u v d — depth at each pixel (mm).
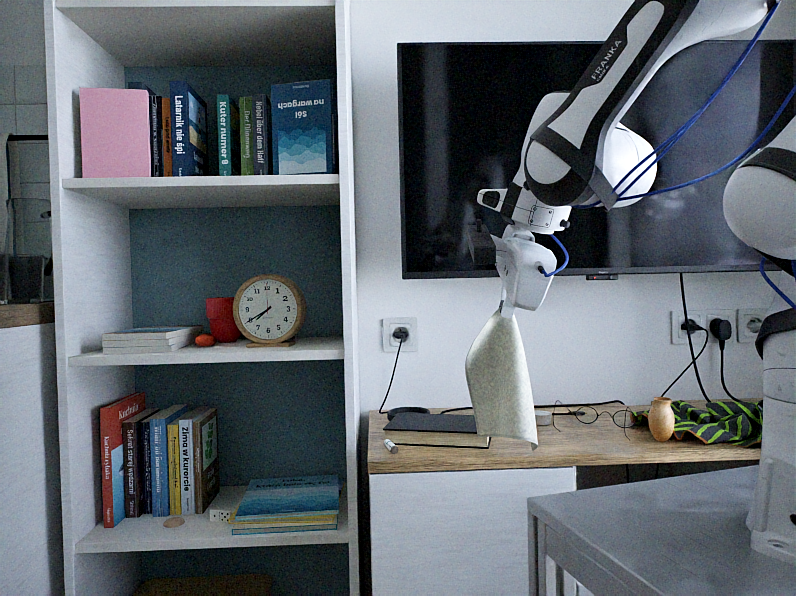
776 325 559
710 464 1214
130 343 1084
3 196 1253
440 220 1245
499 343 865
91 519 1120
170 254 1332
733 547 551
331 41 1208
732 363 1396
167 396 1338
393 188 1356
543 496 693
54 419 1091
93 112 1083
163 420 1171
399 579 971
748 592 472
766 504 556
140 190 1085
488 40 1357
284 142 1129
